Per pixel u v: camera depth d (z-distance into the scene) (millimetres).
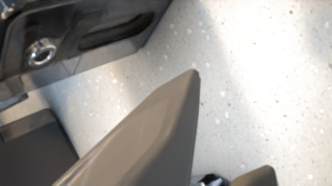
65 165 368
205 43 233
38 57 190
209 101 245
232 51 221
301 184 217
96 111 335
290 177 220
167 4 239
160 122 76
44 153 360
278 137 218
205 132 255
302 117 204
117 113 315
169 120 70
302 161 212
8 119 482
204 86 244
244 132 234
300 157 212
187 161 65
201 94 248
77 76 338
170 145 63
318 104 195
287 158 218
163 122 71
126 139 80
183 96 77
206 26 228
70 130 377
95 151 83
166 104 80
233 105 233
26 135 356
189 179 64
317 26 183
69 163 371
